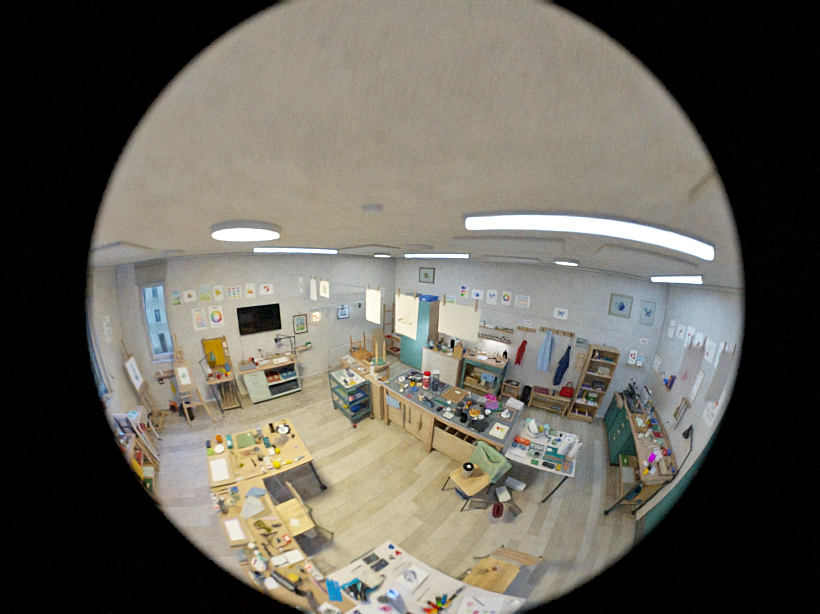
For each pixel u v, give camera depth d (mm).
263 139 266
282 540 419
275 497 1136
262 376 2855
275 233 1182
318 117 252
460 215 1031
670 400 824
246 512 501
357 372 3316
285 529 542
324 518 1103
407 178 603
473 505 1438
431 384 2921
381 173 562
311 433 2483
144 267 997
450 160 461
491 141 339
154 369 1170
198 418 1644
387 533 1065
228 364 2493
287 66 94
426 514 1358
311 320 4104
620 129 120
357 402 2857
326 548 699
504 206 782
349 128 311
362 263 5023
